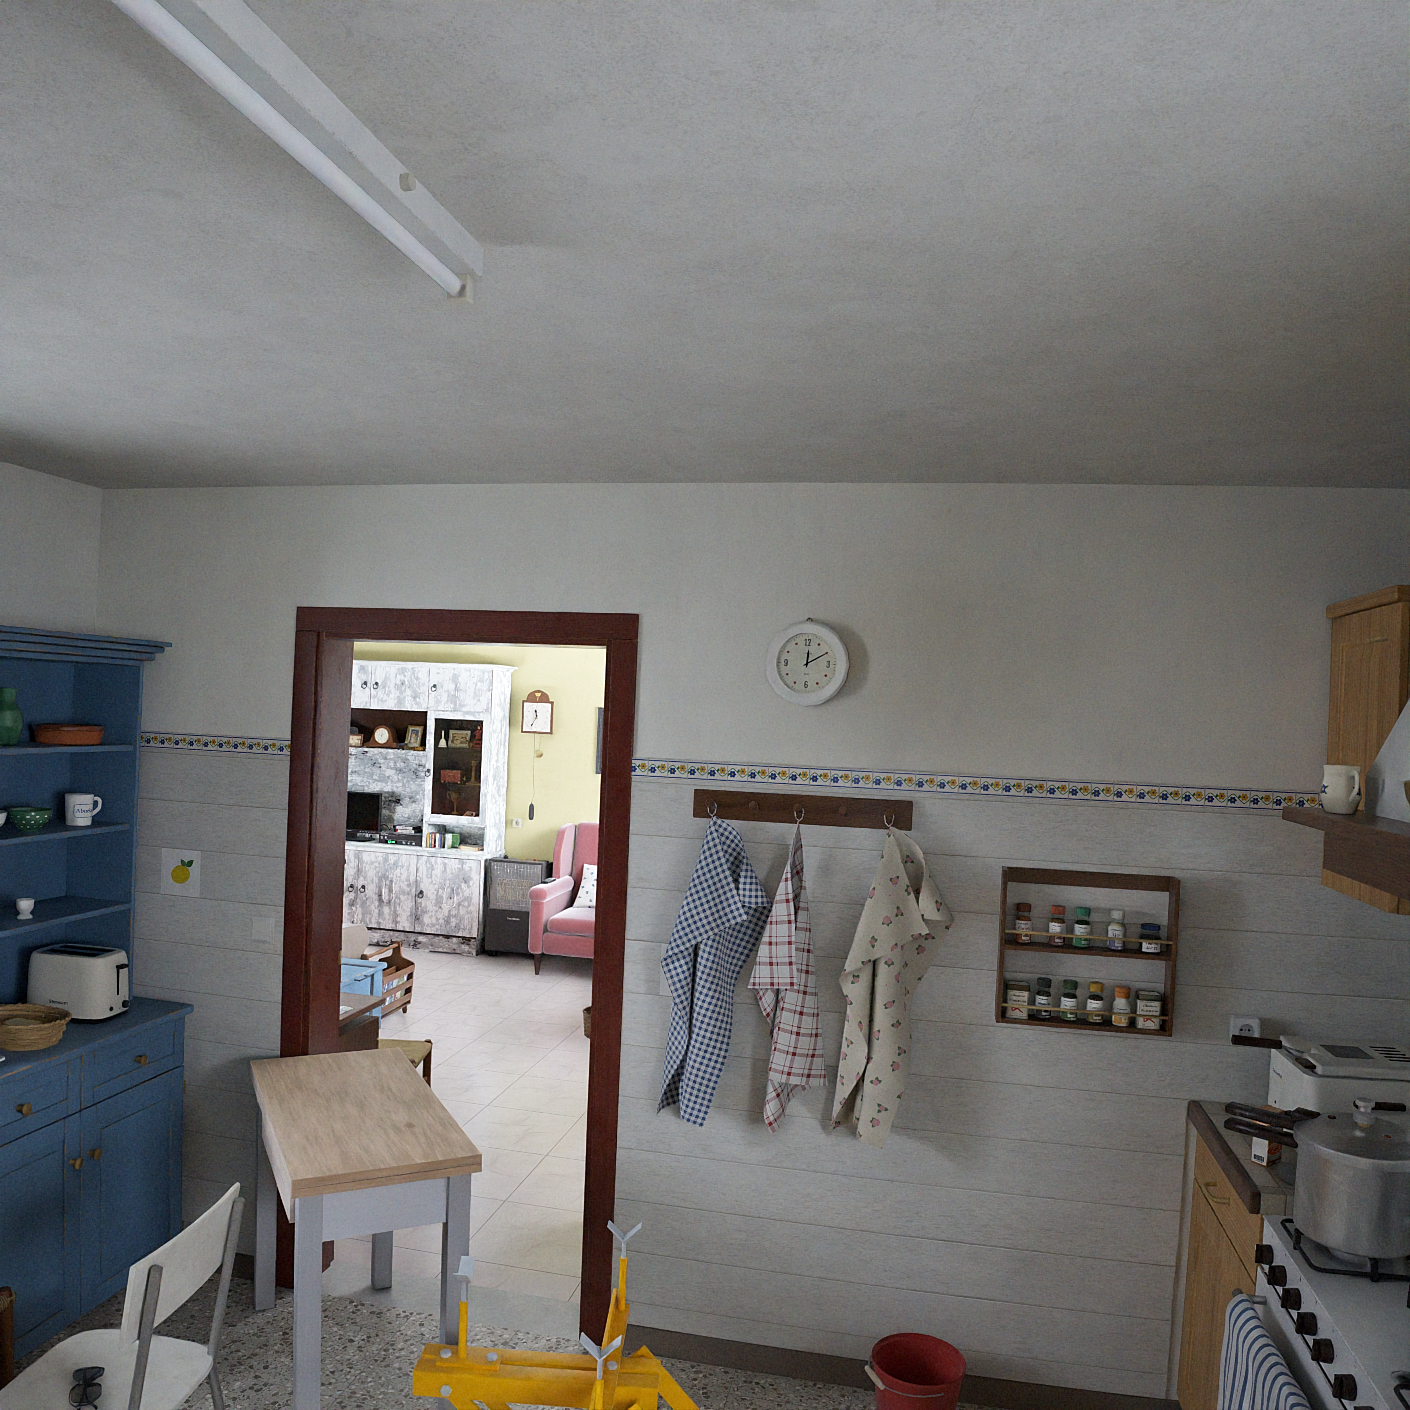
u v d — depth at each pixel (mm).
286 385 2258
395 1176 2544
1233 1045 2764
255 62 1003
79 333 1947
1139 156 1195
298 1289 2459
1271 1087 2575
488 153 1261
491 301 1744
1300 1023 2731
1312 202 1269
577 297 1714
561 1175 4273
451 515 3246
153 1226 3185
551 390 2236
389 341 1958
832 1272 2969
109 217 1453
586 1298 3110
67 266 1629
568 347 1960
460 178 1326
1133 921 2822
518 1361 2235
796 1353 2981
